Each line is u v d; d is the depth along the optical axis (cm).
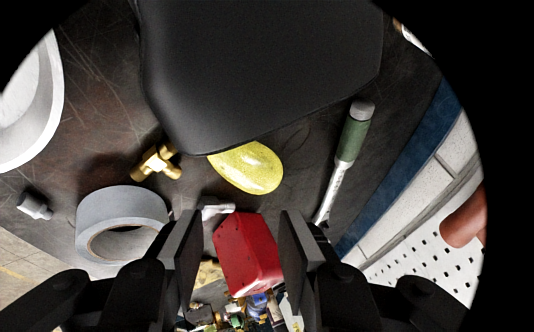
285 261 8.3
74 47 13.0
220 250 37.3
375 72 11.4
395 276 53.3
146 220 23.7
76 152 19.4
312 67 9.9
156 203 26.1
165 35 7.7
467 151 29.0
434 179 37.5
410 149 36.6
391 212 51.5
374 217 52.3
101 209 22.2
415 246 44.4
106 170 22.2
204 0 6.9
